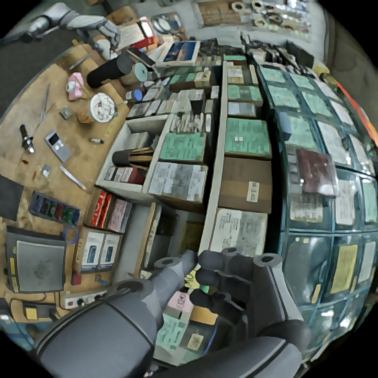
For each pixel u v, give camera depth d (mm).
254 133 359
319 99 323
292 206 260
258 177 320
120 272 571
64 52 537
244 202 310
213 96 495
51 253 248
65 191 357
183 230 567
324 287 146
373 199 130
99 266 442
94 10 439
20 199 209
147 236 376
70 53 225
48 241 253
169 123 460
